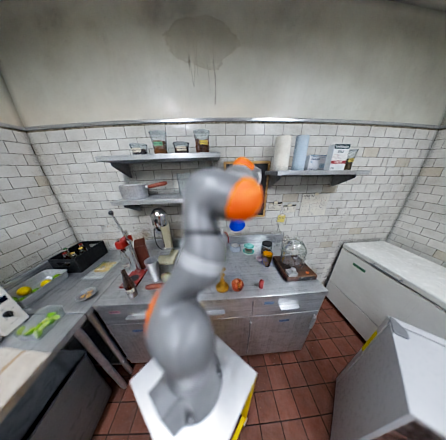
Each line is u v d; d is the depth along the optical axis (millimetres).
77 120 909
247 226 1323
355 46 819
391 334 613
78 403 731
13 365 490
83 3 682
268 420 860
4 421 578
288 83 892
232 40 791
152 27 747
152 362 570
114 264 1117
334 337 1305
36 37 722
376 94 933
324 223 1356
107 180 1083
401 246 1352
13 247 840
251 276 953
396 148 1093
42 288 813
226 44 797
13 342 573
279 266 987
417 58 847
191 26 755
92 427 804
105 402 924
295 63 849
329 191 1222
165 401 375
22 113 867
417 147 1096
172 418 377
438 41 807
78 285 903
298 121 988
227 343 999
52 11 683
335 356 1163
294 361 1150
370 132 1036
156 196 1051
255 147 1046
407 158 1131
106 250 1276
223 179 315
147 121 939
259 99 922
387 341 623
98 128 937
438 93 935
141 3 701
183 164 1068
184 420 404
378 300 1108
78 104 873
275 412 891
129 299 797
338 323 1427
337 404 849
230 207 321
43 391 745
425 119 1008
